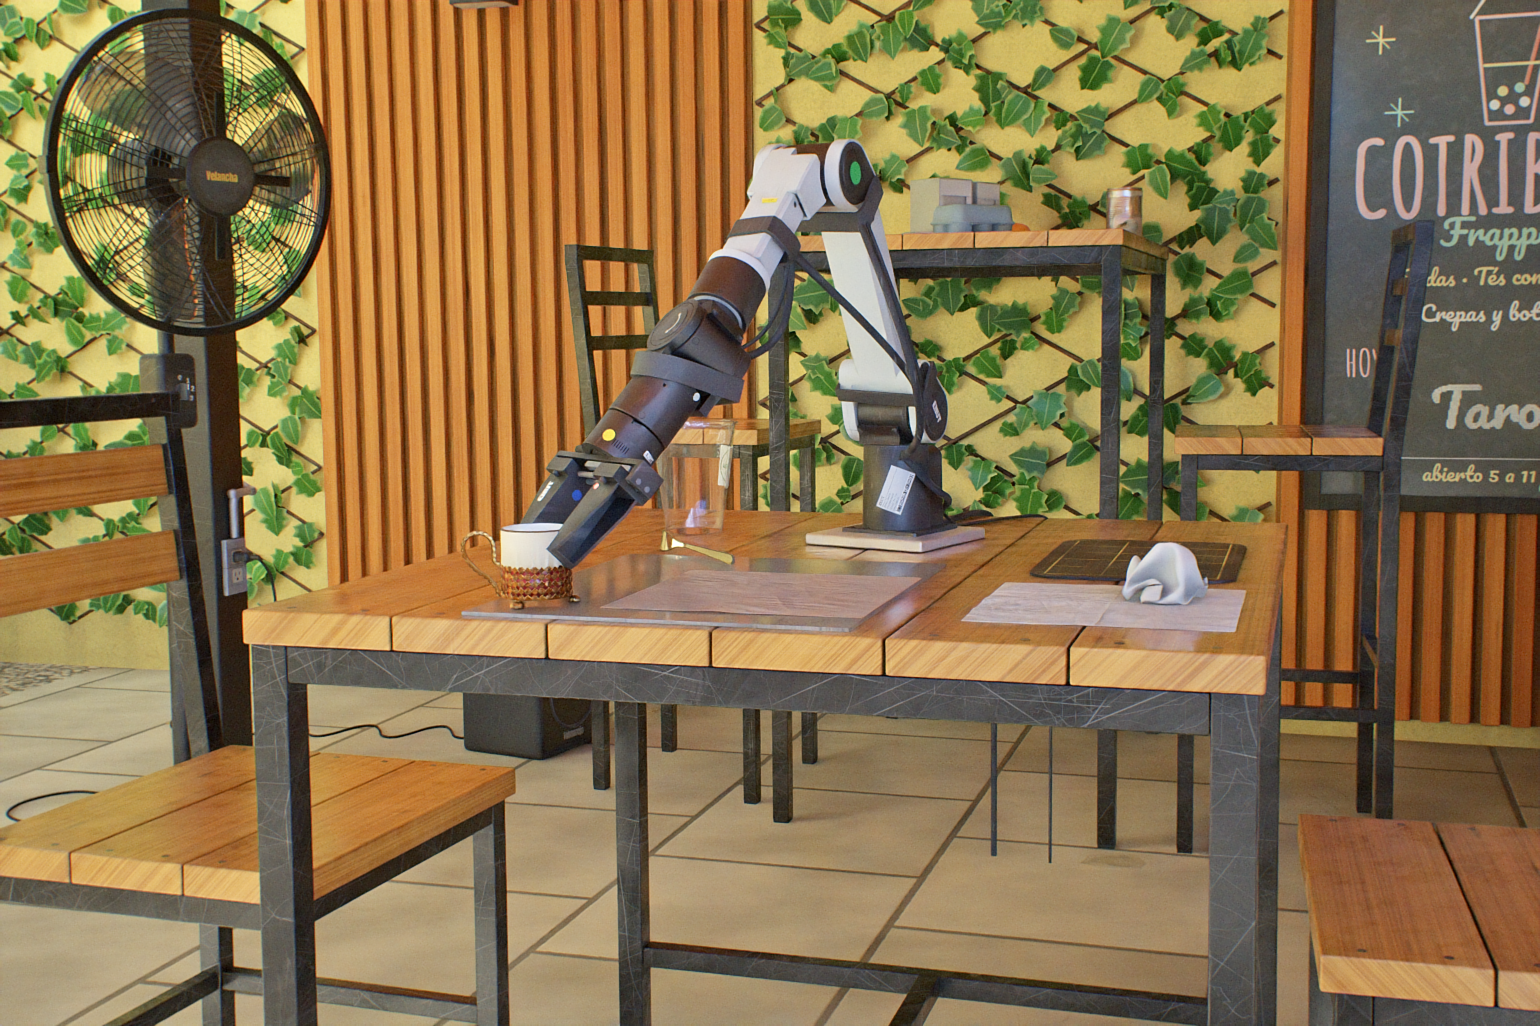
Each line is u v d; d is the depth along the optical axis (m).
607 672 1.350
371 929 2.791
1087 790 3.569
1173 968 2.598
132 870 1.673
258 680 1.438
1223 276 3.982
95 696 4.562
